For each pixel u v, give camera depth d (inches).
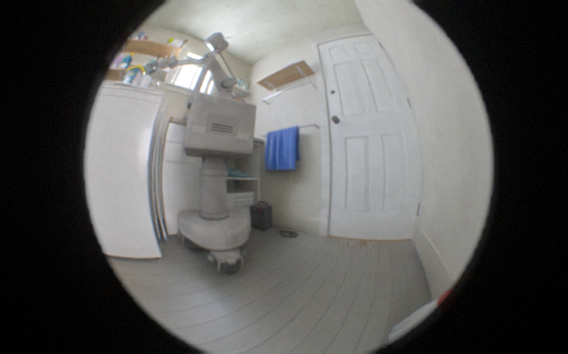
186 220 19.58
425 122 18.68
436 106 11.59
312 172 44.41
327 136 41.56
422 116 19.66
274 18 36.26
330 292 14.32
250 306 10.95
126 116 9.19
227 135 23.11
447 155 10.70
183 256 18.72
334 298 12.61
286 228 47.77
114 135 7.06
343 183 38.29
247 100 69.43
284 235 40.87
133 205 11.12
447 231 7.44
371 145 34.05
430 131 16.87
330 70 42.02
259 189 56.41
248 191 57.70
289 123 51.17
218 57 53.21
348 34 35.51
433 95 11.34
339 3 21.83
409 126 26.72
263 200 55.95
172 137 26.98
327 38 42.41
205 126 20.34
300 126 44.65
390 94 29.87
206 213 23.07
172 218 25.40
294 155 44.32
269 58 63.80
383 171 31.59
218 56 53.01
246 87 66.36
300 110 48.73
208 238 16.97
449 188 9.75
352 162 37.21
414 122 25.55
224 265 16.59
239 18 32.67
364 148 35.29
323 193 41.01
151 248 12.09
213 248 16.94
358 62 35.30
